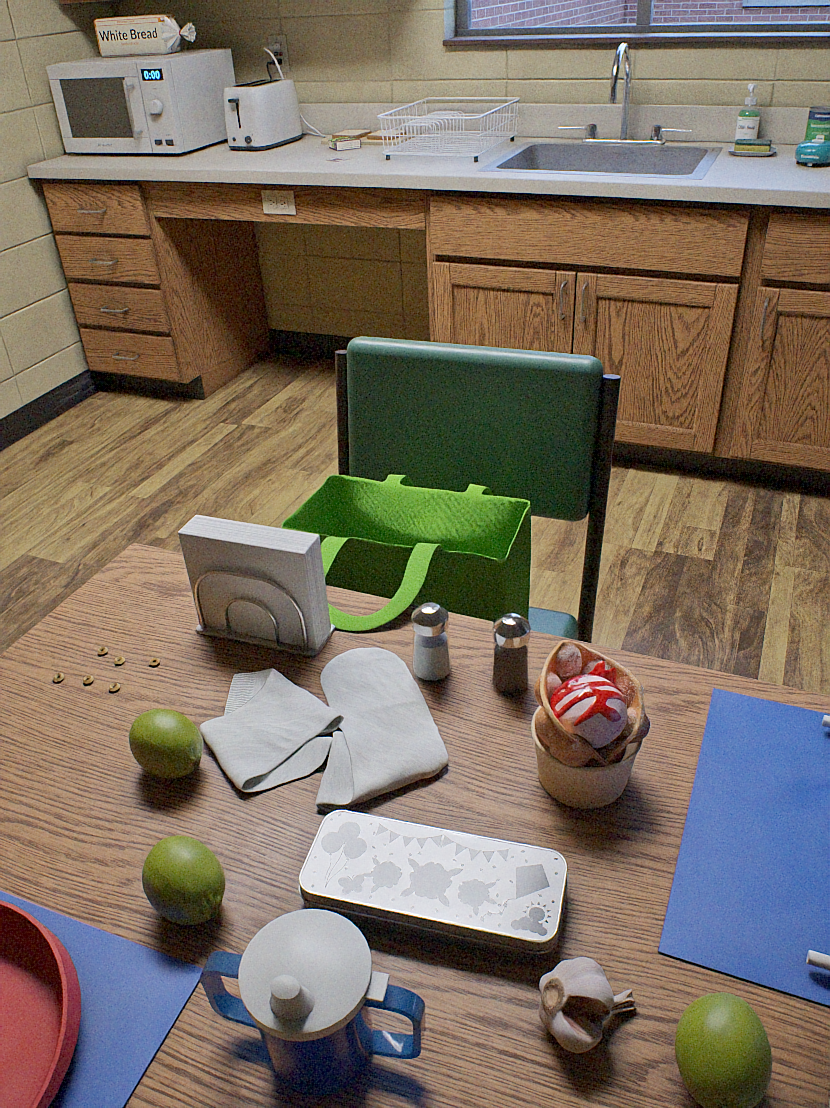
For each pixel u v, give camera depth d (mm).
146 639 967
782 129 2523
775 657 1976
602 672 740
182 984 630
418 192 2481
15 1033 601
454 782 778
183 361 3171
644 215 2254
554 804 752
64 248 3073
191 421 3179
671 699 848
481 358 1300
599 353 2515
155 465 2909
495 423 1331
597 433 1307
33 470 2928
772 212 2135
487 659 911
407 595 975
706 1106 521
